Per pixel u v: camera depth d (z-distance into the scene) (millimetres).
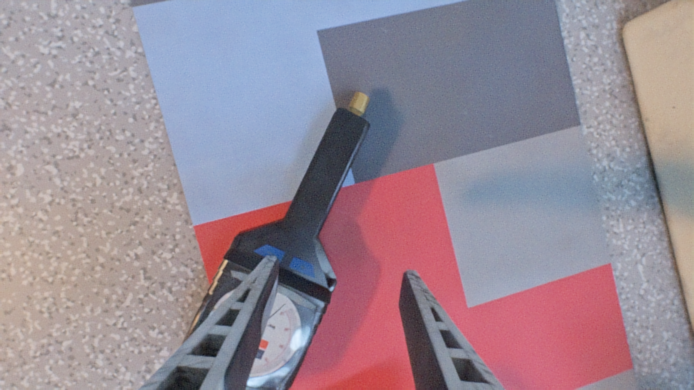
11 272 214
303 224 212
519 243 255
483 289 252
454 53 245
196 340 89
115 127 220
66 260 218
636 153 269
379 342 243
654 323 275
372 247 240
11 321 215
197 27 222
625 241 270
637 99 268
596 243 263
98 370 222
